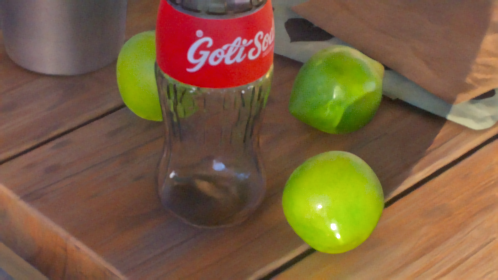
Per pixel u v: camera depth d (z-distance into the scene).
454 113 0.695
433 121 0.695
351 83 0.651
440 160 0.666
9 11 0.701
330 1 0.787
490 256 0.604
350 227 0.576
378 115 0.698
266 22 0.565
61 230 0.607
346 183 0.575
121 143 0.666
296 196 0.579
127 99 0.667
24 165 0.647
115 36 0.720
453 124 0.693
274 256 0.597
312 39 0.753
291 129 0.683
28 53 0.710
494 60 0.740
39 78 0.715
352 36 0.753
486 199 0.640
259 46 0.564
